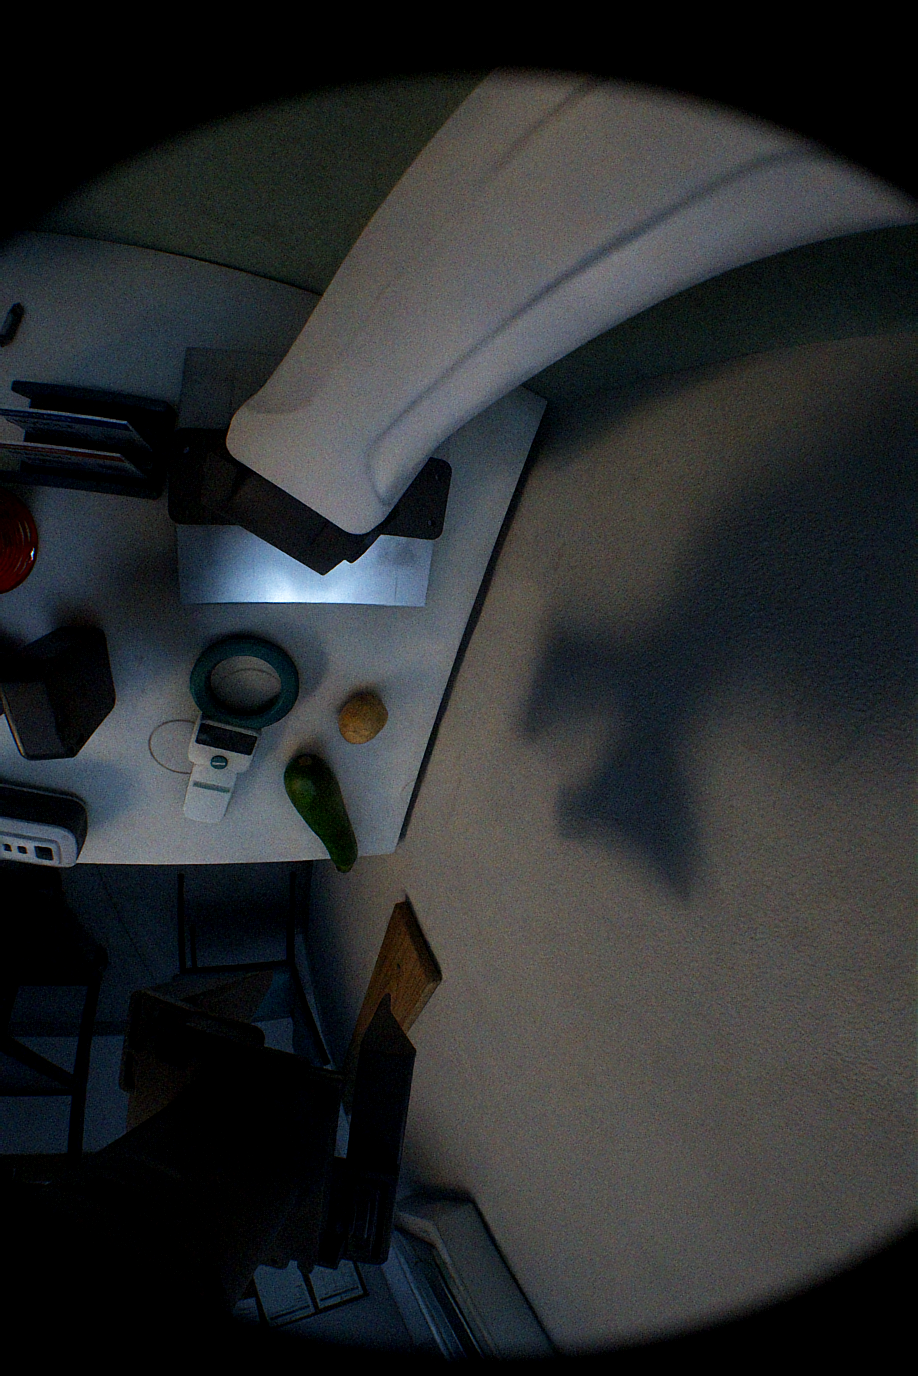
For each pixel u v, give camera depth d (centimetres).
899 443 9.2
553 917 24.9
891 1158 5.5
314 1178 6.5
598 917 21.6
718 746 16.8
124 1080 8.1
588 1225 14.8
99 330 11.9
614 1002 19.2
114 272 10.0
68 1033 116.8
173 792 30.9
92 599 20.7
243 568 24.1
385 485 10.5
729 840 15.7
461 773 37.9
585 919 22.4
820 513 12.5
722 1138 11.3
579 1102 19.3
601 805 22.7
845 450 11.1
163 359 15.0
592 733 23.9
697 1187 10.9
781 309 9.9
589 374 22.0
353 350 5.9
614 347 17.9
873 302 7.0
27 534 15.8
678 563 19.1
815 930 11.6
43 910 75.7
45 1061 52.6
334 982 95.6
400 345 5.7
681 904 17.1
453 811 38.7
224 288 13.8
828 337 10.1
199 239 10.4
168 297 12.7
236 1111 7.3
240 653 26.6
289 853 41.0
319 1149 7.1
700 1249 8.6
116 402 13.7
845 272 6.5
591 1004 20.6
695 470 17.8
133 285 11.1
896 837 9.8
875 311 7.4
